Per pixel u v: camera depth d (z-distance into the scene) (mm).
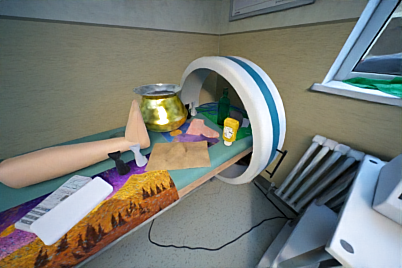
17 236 324
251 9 757
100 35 643
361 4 457
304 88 680
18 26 502
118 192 424
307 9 571
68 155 443
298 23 612
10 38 505
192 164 525
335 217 574
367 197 318
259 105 470
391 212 265
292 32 641
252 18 774
